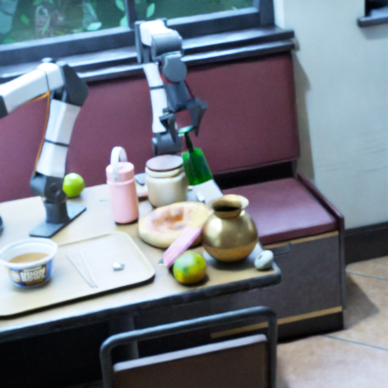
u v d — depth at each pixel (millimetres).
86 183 3470
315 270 3355
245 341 1974
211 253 2424
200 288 2359
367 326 3505
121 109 3419
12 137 3362
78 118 3399
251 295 3331
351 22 3592
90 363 3278
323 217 3321
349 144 3768
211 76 3461
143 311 2334
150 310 2337
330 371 3275
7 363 3205
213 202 2450
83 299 2362
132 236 2652
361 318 3557
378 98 3727
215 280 2387
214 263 2468
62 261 2546
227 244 2391
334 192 3827
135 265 2488
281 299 3365
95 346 3259
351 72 3663
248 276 2390
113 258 2534
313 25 3561
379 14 3609
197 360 1960
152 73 2896
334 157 3772
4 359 3197
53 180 2691
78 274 2472
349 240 3897
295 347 3425
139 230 2619
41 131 3382
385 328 3482
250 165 3593
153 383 1965
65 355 3245
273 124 3562
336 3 3552
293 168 3714
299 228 3273
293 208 3383
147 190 2790
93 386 2492
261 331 3437
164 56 2666
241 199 2448
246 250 2410
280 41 3503
